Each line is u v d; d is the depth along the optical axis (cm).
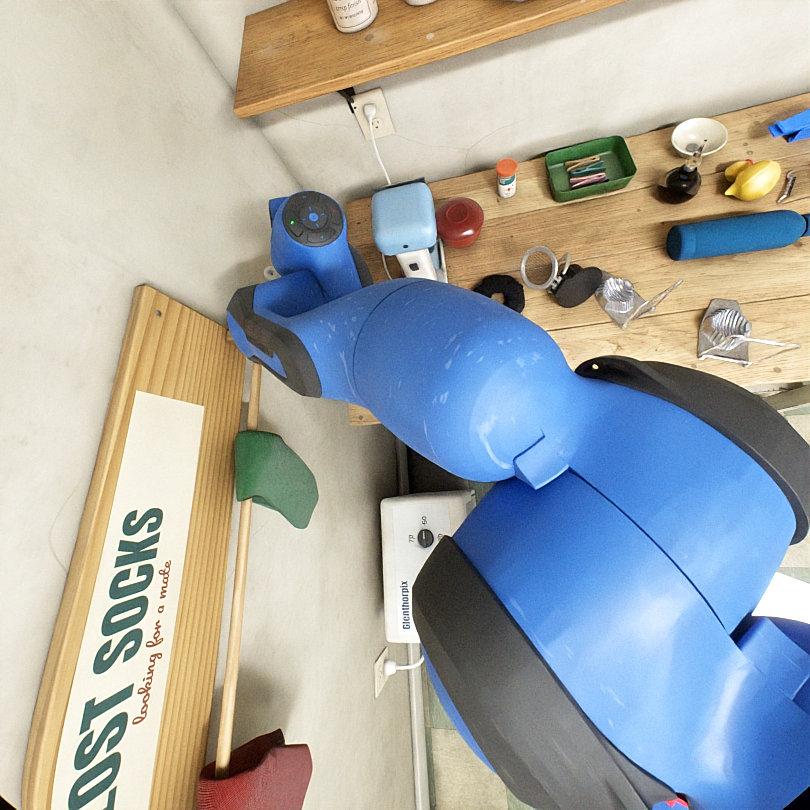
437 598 17.2
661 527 16.0
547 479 18.2
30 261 37.2
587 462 18.2
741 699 14.8
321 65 55.2
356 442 114.5
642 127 91.2
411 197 68.7
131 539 40.8
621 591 15.1
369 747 93.5
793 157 79.7
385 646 113.0
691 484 16.7
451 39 50.2
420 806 118.3
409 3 54.5
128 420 42.4
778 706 14.4
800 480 17.1
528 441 18.3
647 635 14.6
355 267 48.2
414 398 19.4
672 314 74.9
